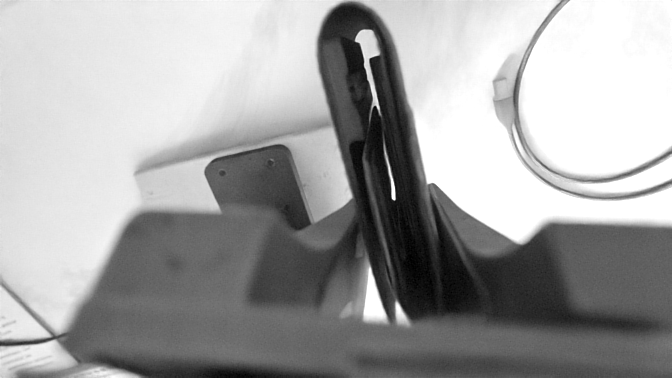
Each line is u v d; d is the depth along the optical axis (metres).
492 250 0.076
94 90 0.297
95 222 0.355
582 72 0.257
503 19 0.248
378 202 0.099
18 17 0.278
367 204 0.112
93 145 0.319
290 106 0.288
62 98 0.303
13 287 0.405
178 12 0.266
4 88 0.304
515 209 0.308
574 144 0.280
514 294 0.050
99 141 0.317
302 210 0.303
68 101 0.304
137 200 0.340
